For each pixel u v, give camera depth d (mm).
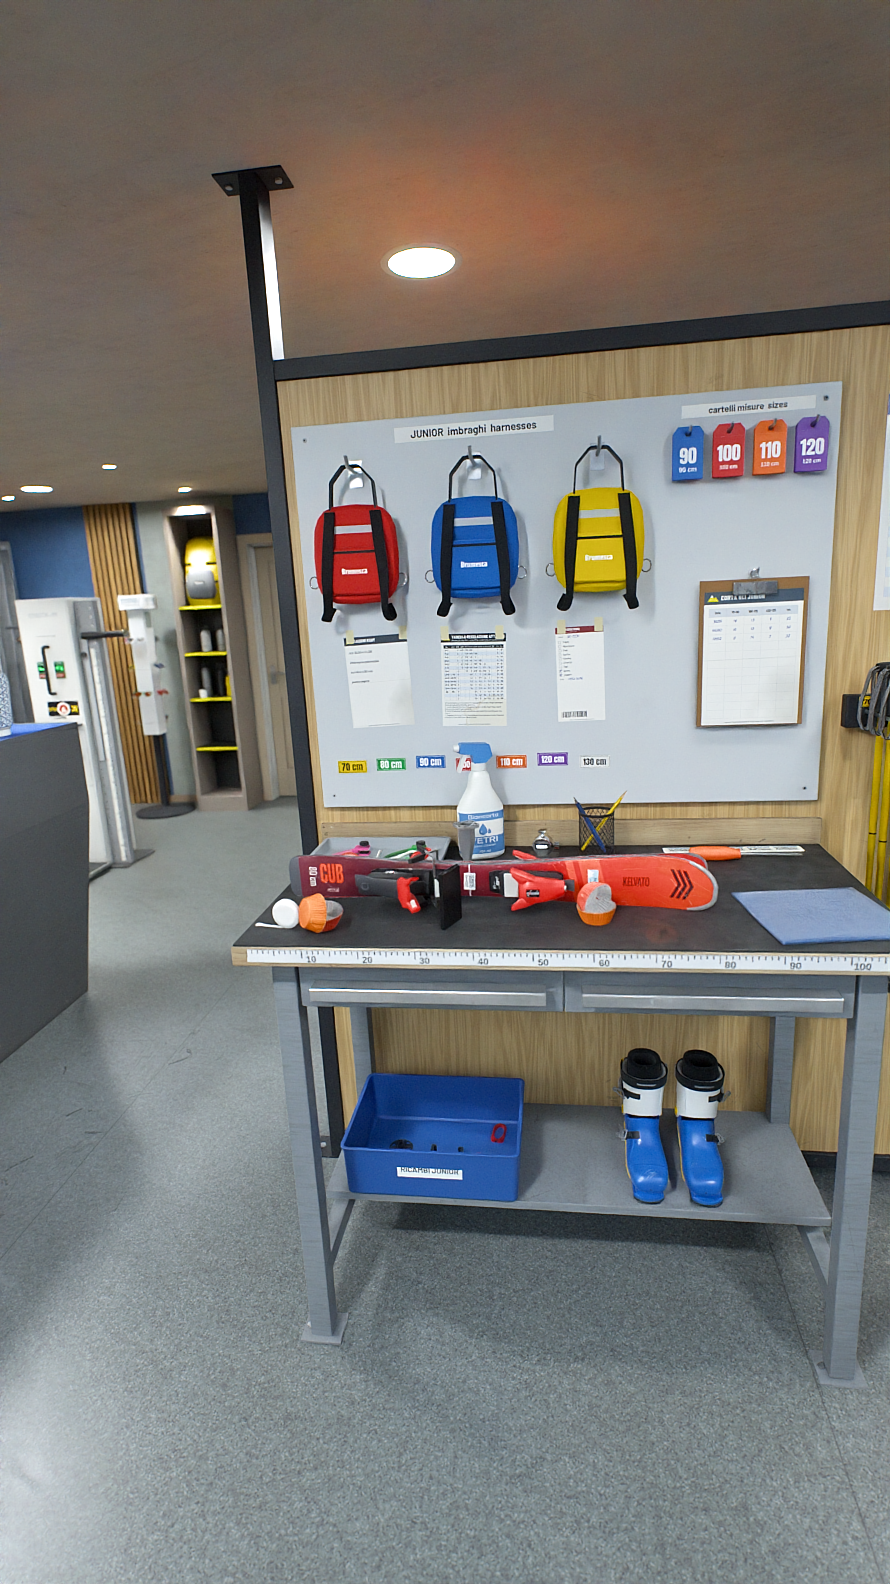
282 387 1698
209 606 5692
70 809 2859
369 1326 1622
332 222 1832
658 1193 1624
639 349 1591
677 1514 1263
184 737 6292
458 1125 1894
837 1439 1363
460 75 1347
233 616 5793
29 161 1534
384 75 1338
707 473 1604
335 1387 1498
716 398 1570
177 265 2014
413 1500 1302
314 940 1363
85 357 2670
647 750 1751
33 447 3960
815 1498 1276
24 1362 1581
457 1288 1703
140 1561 1236
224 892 4238
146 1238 1884
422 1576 1199
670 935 1311
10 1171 2140
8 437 3728
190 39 1233
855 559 1629
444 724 1797
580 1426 1405
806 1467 1322
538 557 1686
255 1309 1676
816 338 1546
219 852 4969
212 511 5505
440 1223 1885
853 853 1769
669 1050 1941
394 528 1661
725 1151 1766
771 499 1600
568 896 1447
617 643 1706
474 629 1739
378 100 1403
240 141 1503
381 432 1669
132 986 3195
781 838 1751
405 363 1644
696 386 1593
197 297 2220
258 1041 2733
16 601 4447
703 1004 1287
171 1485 1342
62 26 1193
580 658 1723
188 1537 1265
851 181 1764
